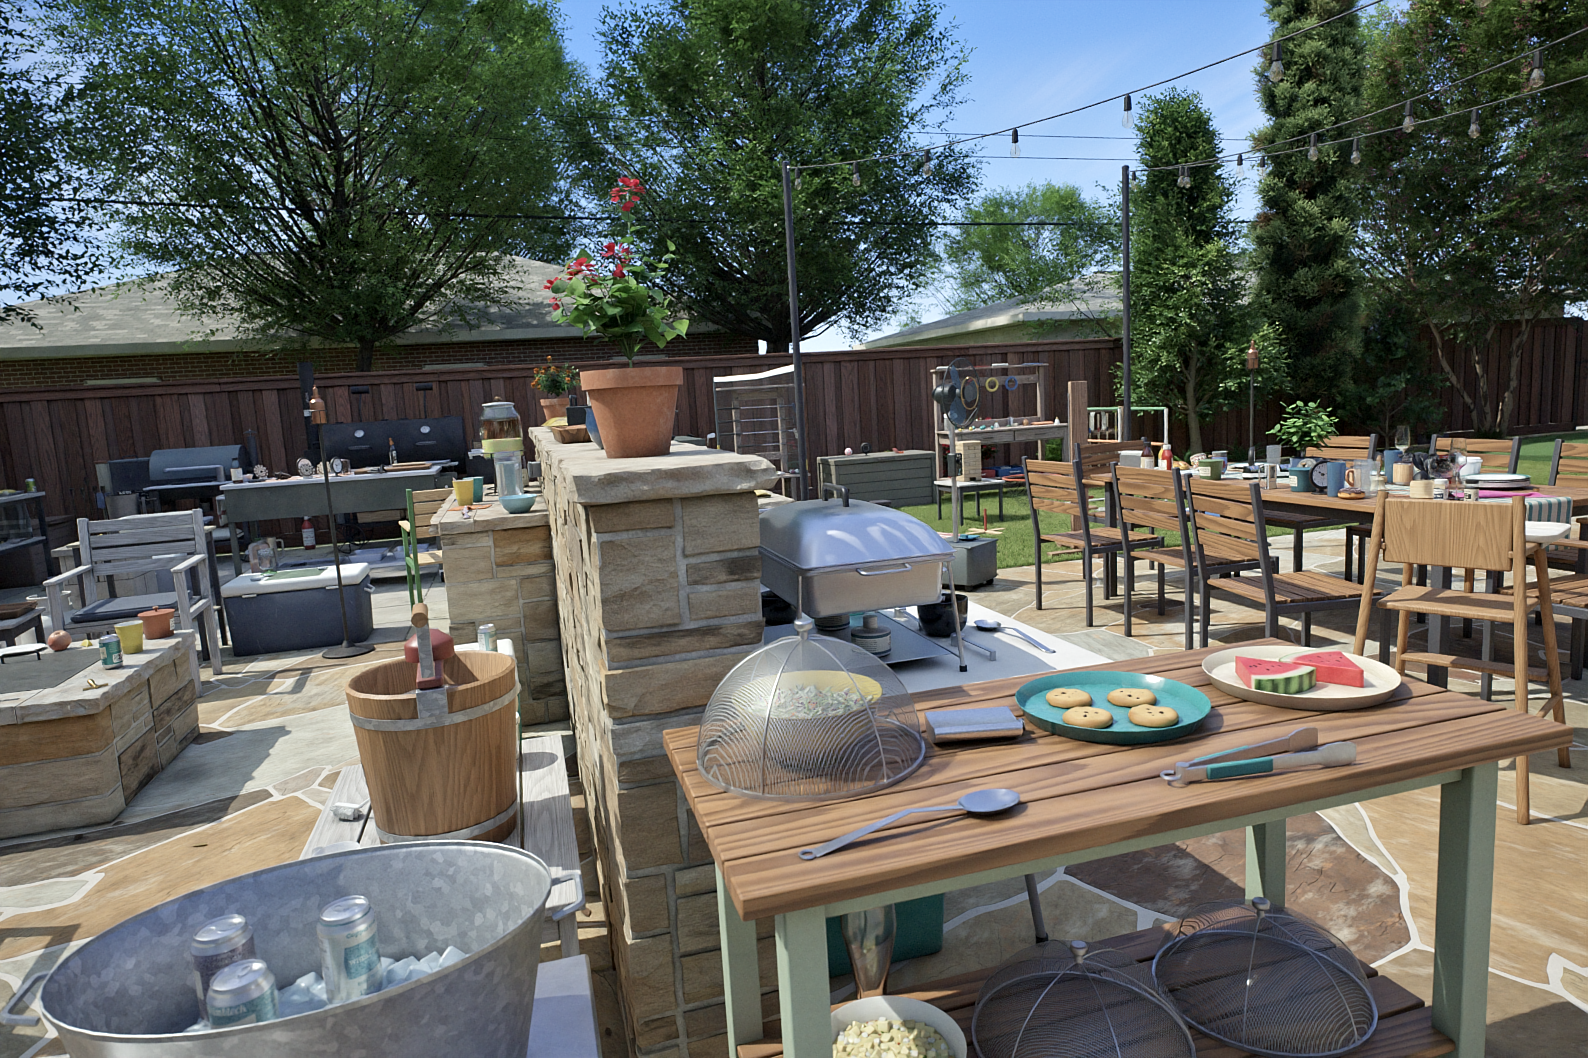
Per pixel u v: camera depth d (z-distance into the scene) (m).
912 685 1.870
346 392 10.276
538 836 1.842
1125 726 1.405
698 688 1.590
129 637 3.729
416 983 0.990
